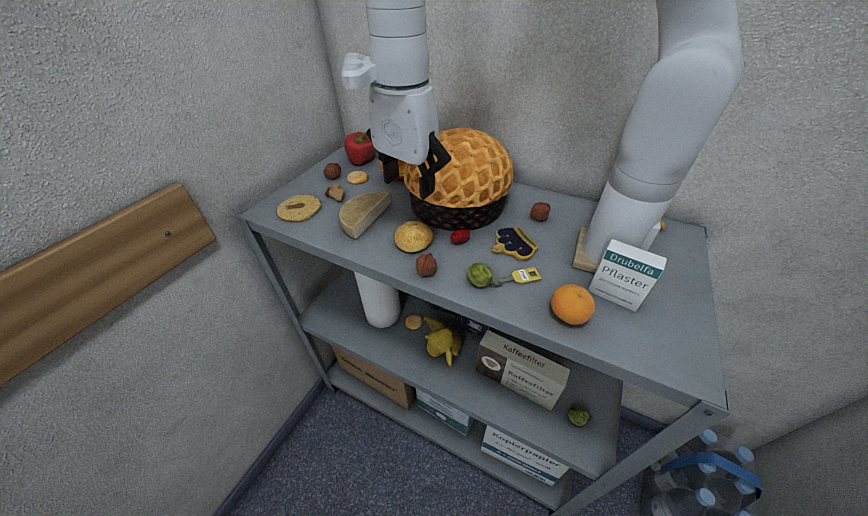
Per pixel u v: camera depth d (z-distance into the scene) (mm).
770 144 557
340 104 930
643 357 464
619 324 503
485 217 657
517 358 748
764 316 745
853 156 520
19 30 410
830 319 684
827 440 803
